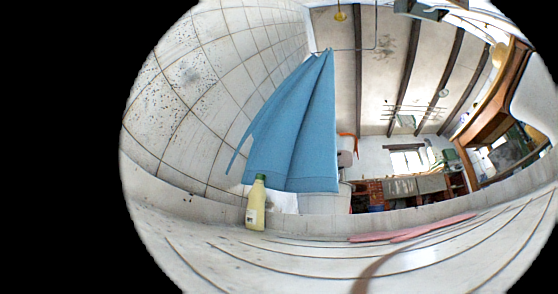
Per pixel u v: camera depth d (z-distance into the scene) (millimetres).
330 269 84
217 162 268
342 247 170
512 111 243
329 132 542
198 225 117
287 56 674
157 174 76
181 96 125
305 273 69
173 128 122
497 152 672
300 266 86
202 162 215
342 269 84
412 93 2506
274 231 293
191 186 169
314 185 439
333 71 802
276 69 573
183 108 141
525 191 96
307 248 160
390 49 1616
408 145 3709
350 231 298
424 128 3664
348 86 2397
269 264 74
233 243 107
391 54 1708
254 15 218
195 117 185
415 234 176
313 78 754
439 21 519
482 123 772
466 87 2058
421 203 2267
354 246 171
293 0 410
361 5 868
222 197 265
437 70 1854
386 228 295
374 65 1946
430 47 1424
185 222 93
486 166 2245
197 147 200
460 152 1114
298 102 593
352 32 1357
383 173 3307
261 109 492
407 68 1840
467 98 2356
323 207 491
